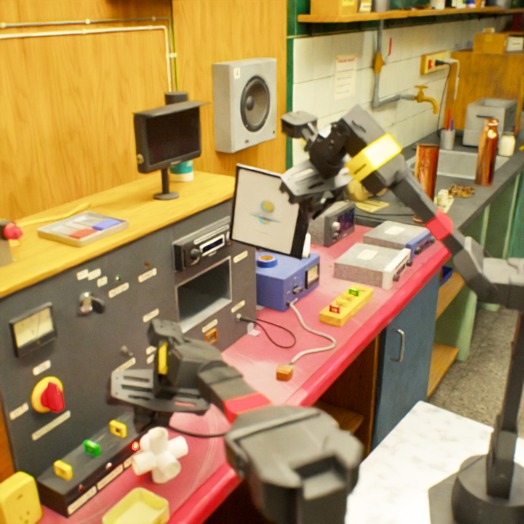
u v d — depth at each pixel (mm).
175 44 1665
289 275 1625
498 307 3540
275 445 559
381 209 2401
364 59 2722
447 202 2468
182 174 1407
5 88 1267
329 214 2043
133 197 1310
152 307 1204
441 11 2941
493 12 3968
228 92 1813
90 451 1067
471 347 3151
